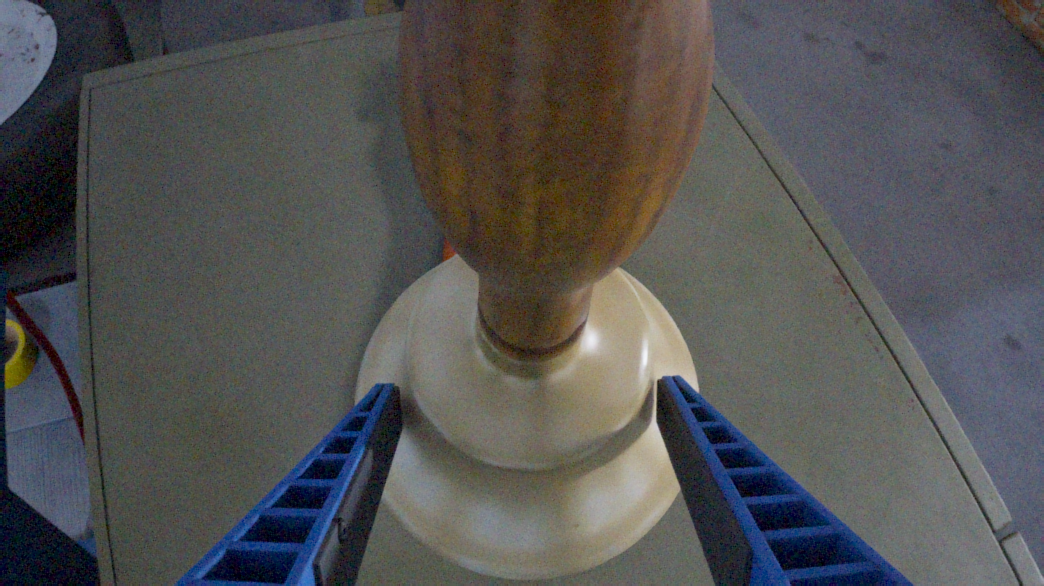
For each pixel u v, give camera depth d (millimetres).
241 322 368
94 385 340
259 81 465
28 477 1131
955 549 334
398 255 400
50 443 1171
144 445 326
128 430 329
